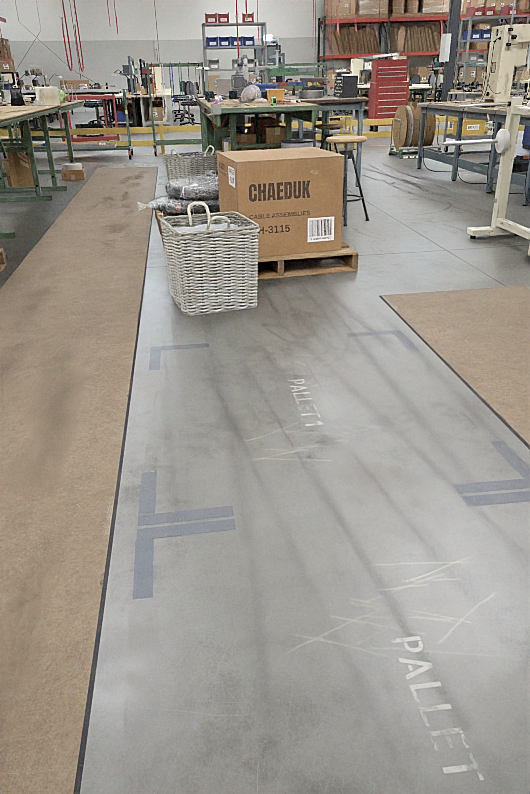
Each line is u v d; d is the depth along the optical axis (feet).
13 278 13.304
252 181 12.266
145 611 4.903
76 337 10.159
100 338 10.096
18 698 4.238
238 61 25.171
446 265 13.509
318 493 6.226
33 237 16.862
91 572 5.282
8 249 15.695
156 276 13.293
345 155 16.989
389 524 5.774
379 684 4.276
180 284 10.963
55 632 4.724
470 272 12.987
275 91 19.700
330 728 4.002
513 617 4.775
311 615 4.825
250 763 3.815
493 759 3.814
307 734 3.969
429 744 3.899
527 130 32.165
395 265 13.619
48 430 7.456
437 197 20.865
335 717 4.068
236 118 27.400
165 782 3.730
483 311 10.808
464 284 12.266
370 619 4.778
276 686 4.278
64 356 9.463
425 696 4.191
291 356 9.310
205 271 10.740
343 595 5.002
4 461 6.868
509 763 3.792
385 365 8.940
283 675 4.354
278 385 8.439
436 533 5.649
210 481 6.455
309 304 11.427
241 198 12.346
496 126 20.384
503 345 9.446
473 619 4.763
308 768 3.781
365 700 4.171
